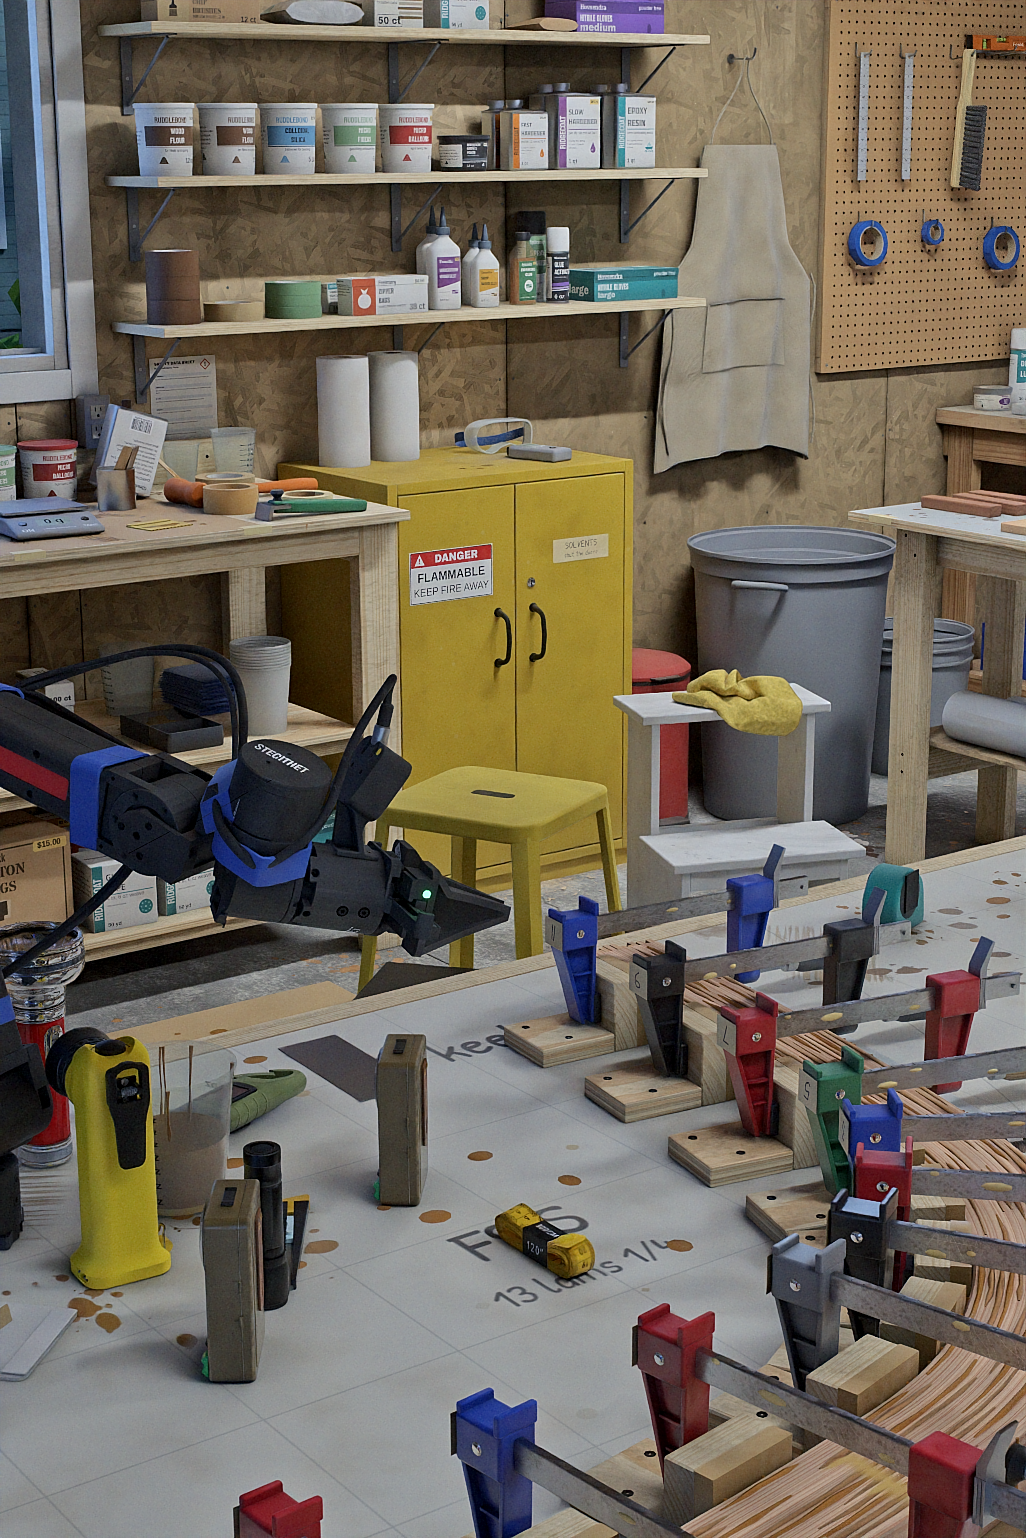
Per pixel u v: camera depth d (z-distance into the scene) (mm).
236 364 5085
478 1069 2112
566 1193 1863
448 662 5022
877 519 5186
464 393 5443
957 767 5408
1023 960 2382
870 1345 1490
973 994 1964
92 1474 1474
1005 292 6364
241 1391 1571
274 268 5092
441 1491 1453
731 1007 2112
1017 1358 1389
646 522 5833
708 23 5635
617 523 5212
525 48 5350
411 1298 1695
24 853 4415
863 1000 1933
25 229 4856
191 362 5018
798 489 6105
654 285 5472
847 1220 1539
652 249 5674
